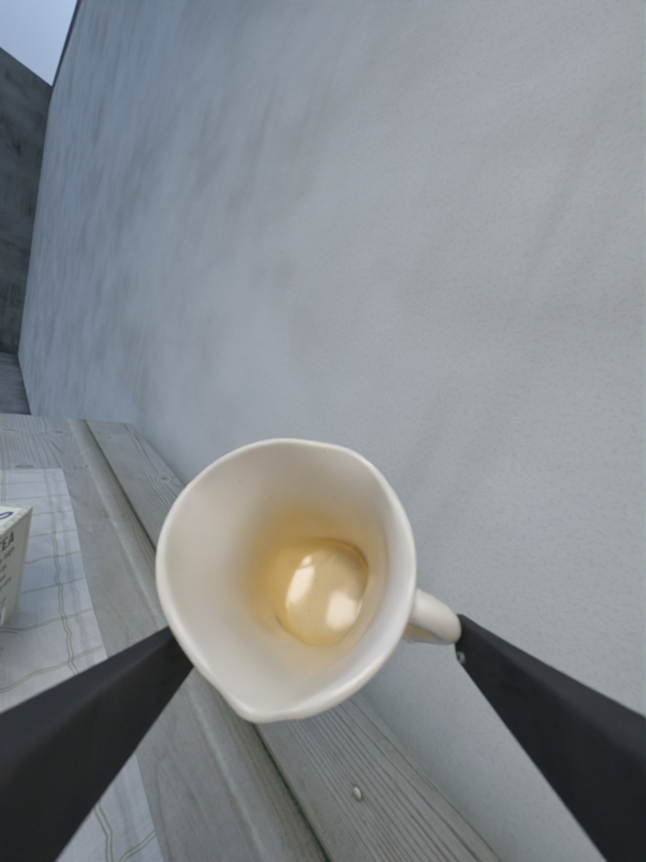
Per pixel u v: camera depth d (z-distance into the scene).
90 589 0.240
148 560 0.289
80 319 1.241
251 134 0.454
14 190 3.309
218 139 0.525
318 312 0.335
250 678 0.066
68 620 0.210
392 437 0.265
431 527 0.237
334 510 0.117
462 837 0.169
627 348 0.171
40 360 2.104
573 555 0.180
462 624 0.081
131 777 0.149
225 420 0.448
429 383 0.246
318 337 0.332
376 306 0.285
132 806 0.140
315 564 0.145
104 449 0.481
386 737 0.207
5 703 0.159
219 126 0.526
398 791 0.180
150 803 0.143
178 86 0.674
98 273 1.078
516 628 0.196
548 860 0.178
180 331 0.576
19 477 0.342
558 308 0.193
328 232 0.333
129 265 0.829
